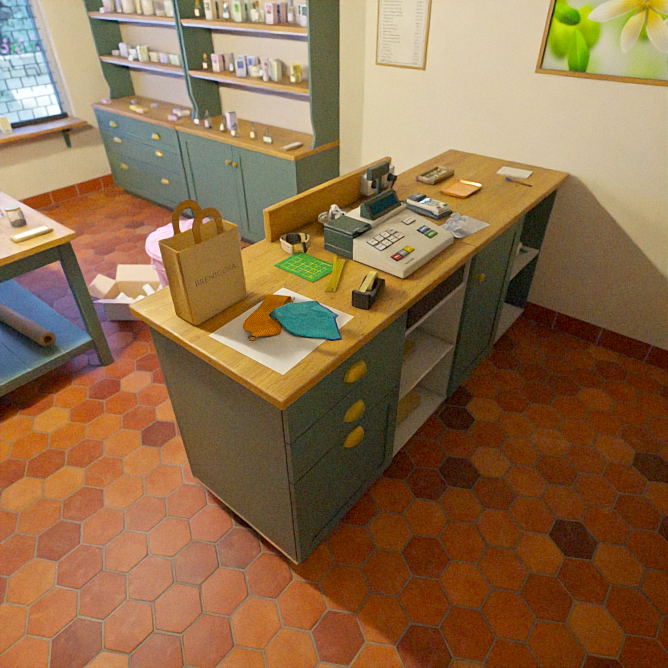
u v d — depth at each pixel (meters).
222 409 1.444
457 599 1.663
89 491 2.021
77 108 4.358
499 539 1.836
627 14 1.998
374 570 1.746
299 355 1.279
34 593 1.692
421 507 1.948
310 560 1.778
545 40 2.214
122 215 4.295
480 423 2.304
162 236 2.481
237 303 1.480
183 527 1.887
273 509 1.565
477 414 2.350
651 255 2.370
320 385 1.280
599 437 2.229
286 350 1.296
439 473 2.080
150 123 3.787
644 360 2.637
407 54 2.663
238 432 1.449
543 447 2.186
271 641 1.566
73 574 1.744
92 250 3.762
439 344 2.098
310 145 3.137
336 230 1.679
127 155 4.253
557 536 1.844
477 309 2.128
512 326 2.924
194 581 1.720
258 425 1.336
